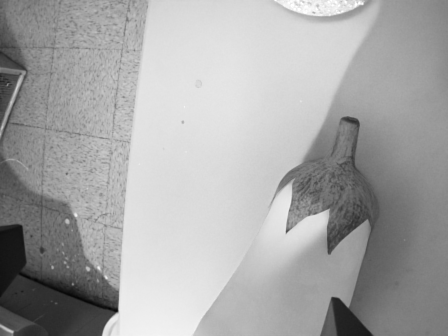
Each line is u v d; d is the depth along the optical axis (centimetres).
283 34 19.8
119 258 130.9
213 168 21.9
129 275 24.5
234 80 20.9
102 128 126.7
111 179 127.9
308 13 18.1
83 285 137.7
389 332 19.9
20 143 138.9
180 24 21.4
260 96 20.6
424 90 18.0
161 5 21.6
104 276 134.0
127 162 125.2
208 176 22.0
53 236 139.1
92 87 126.1
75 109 129.2
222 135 21.5
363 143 19.3
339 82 19.3
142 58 22.4
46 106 133.0
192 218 22.6
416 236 18.9
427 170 18.4
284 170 20.7
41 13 129.6
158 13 21.7
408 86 18.2
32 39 132.0
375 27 18.3
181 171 22.5
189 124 22.0
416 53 17.8
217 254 22.5
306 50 19.6
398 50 18.1
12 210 144.5
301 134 20.2
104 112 125.7
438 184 18.3
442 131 17.9
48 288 136.8
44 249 141.4
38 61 132.1
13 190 143.0
